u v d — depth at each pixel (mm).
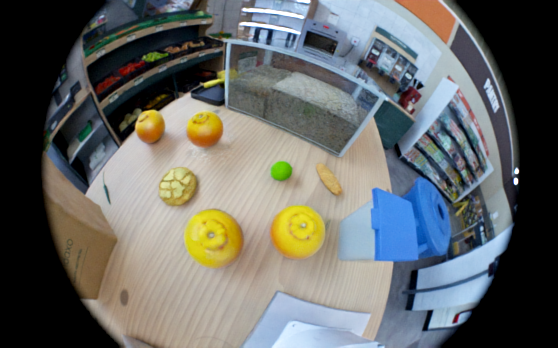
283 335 102
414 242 127
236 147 298
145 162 217
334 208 265
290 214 173
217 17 1531
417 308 446
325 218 248
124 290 67
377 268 199
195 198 213
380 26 1069
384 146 2113
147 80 871
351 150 392
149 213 169
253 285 158
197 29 1390
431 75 1119
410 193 680
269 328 110
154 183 202
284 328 113
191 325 88
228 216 162
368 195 306
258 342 91
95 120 540
